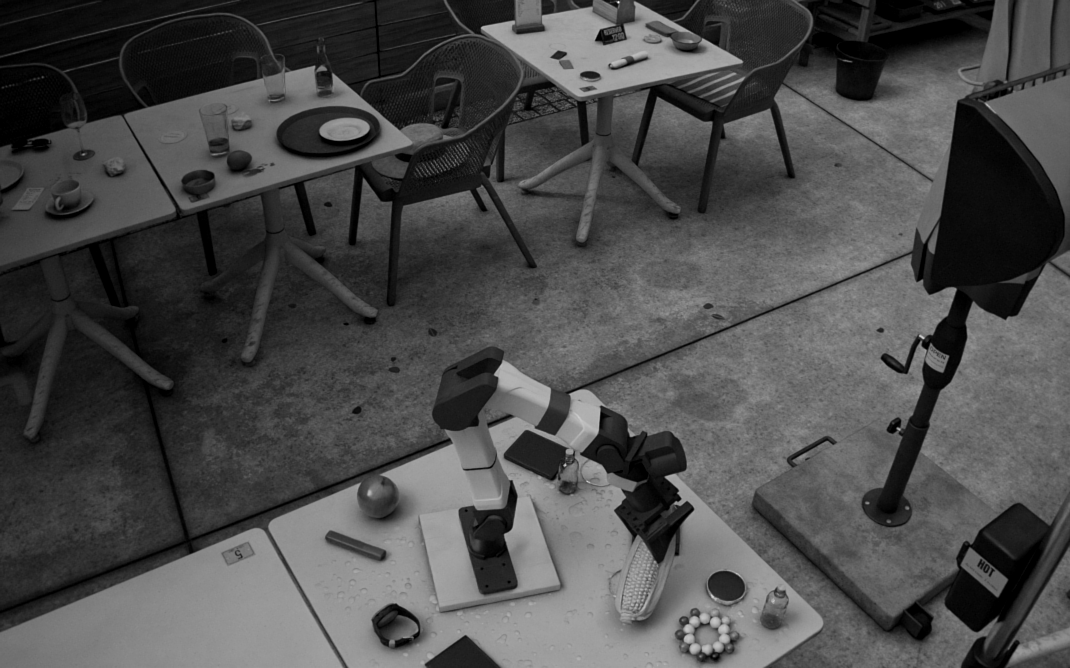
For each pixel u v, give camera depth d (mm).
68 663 1533
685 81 4157
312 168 2879
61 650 1551
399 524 1822
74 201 2643
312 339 3406
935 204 2109
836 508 2748
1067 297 3772
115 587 1666
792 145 4703
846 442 2964
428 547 1759
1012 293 2071
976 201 621
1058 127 609
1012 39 1828
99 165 2877
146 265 3731
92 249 3351
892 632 2503
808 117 4966
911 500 2775
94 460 2897
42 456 2896
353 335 3431
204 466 2904
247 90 3311
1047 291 3800
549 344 3429
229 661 1564
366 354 3352
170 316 3481
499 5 4727
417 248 3876
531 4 3746
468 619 1659
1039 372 3387
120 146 2976
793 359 3406
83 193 2715
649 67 3551
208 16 3720
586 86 3394
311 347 3371
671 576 1746
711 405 3205
